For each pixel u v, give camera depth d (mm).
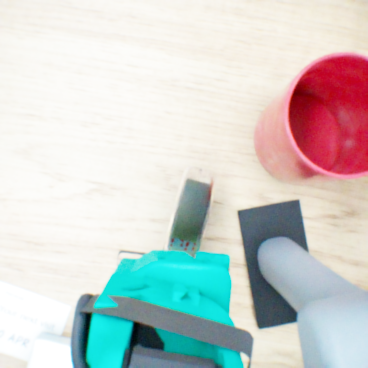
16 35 335
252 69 342
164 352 135
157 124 337
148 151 336
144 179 336
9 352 325
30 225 331
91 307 160
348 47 346
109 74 337
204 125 339
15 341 326
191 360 133
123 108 337
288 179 314
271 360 335
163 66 339
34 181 332
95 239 332
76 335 157
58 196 332
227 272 204
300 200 340
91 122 335
